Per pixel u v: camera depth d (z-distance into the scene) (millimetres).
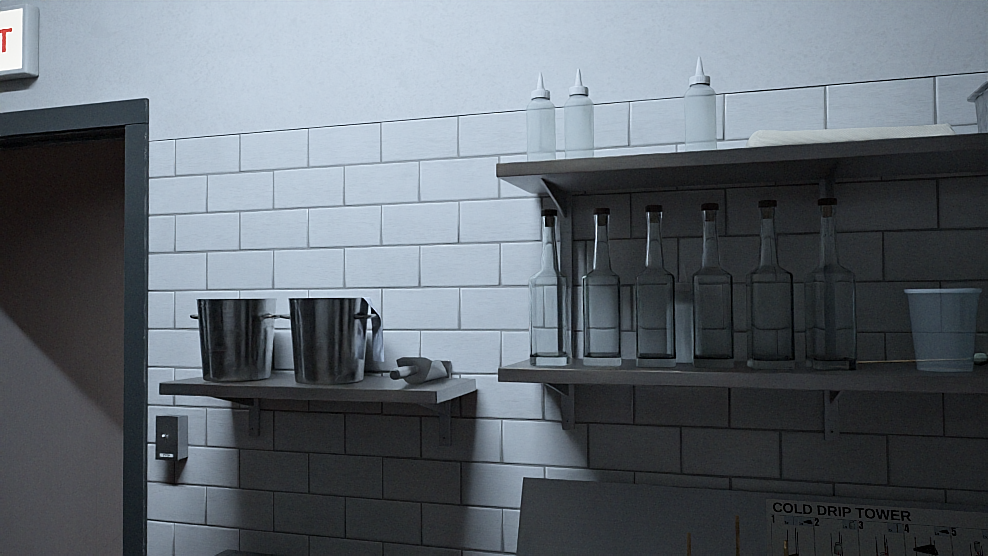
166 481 2100
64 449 3261
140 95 2159
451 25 1889
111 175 3529
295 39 2017
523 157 1827
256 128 2045
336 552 1944
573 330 1772
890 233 1591
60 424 3244
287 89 2020
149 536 2112
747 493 1630
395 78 1930
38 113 2245
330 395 1669
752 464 1659
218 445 2054
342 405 1950
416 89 1912
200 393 1767
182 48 2121
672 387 1712
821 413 1621
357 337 1754
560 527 1709
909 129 1374
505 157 1840
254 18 2056
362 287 1943
